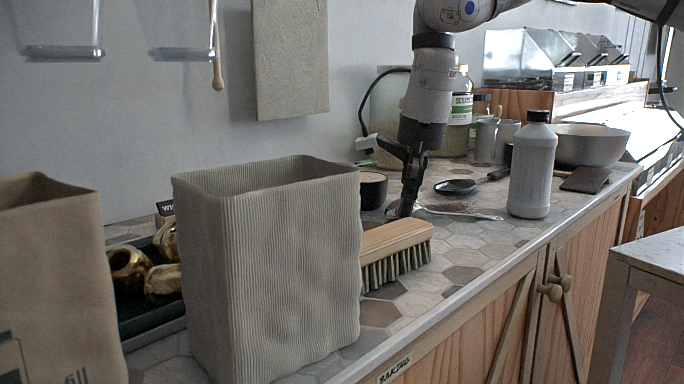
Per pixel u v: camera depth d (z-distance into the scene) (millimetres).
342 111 1141
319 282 406
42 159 690
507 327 721
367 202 825
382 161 1142
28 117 667
